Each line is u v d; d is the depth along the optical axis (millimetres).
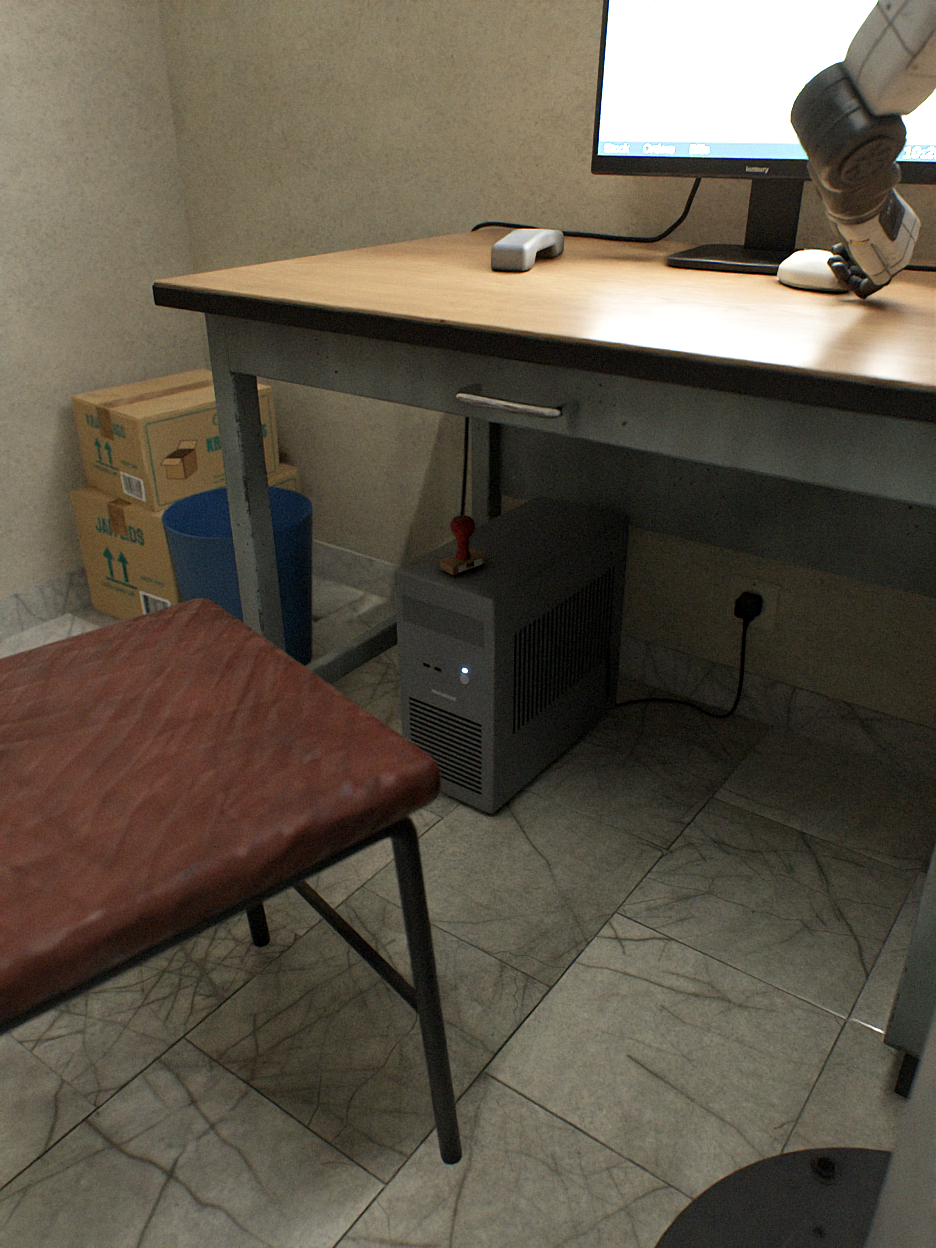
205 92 1887
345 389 1076
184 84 1910
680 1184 966
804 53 1102
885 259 938
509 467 1724
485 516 1759
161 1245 916
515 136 1550
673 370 810
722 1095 1052
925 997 927
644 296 1034
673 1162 986
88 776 741
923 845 1407
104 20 1799
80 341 1931
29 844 673
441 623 1361
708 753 1610
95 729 797
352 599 2123
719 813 1473
